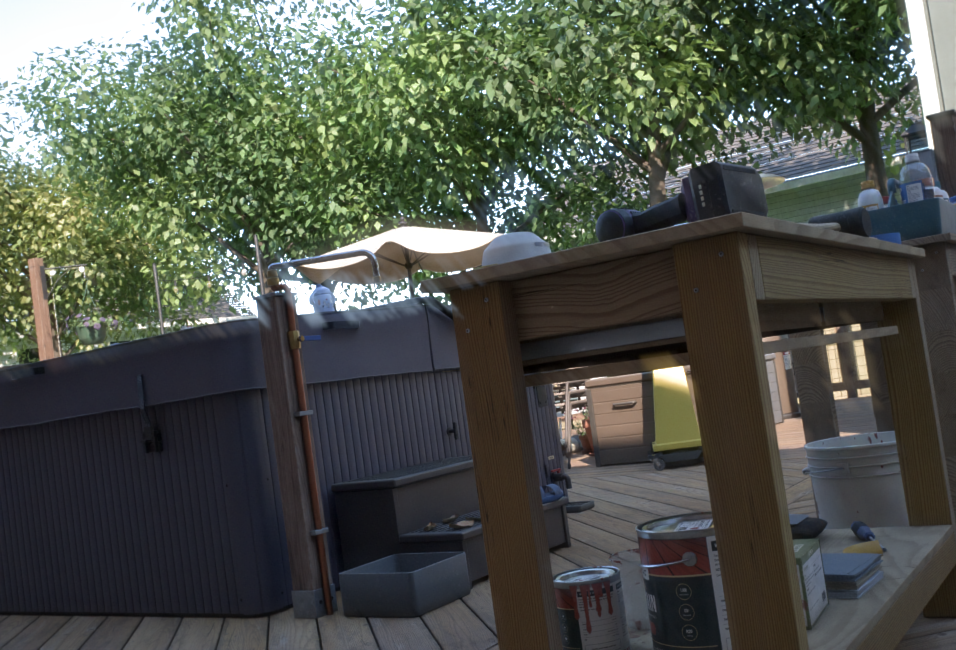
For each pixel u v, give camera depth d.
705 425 1.309
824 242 1.588
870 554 1.795
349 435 3.660
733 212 1.318
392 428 3.867
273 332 3.157
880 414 3.563
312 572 3.113
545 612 1.454
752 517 1.280
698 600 1.399
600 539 3.834
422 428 4.024
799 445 6.330
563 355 1.525
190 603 3.392
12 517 3.936
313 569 3.118
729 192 1.323
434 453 4.063
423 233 10.114
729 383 1.290
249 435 3.267
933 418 2.187
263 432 3.316
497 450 1.485
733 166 1.345
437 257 11.024
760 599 1.278
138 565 3.532
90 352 3.580
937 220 2.666
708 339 1.303
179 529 3.408
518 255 1.469
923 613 2.214
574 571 1.601
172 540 3.430
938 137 4.145
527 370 1.644
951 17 5.920
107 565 3.626
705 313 1.304
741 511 1.287
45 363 3.726
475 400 1.503
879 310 2.160
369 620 2.974
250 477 3.254
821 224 1.765
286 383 3.137
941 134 4.138
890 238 2.158
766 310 1.528
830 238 1.580
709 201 1.326
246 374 3.252
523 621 1.472
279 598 3.267
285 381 3.137
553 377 1.516
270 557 3.261
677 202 1.367
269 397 3.177
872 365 3.572
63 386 3.673
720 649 1.393
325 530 3.151
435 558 3.221
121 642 3.149
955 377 2.642
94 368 3.570
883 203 2.904
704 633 1.397
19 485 3.903
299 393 3.154
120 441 3.563
